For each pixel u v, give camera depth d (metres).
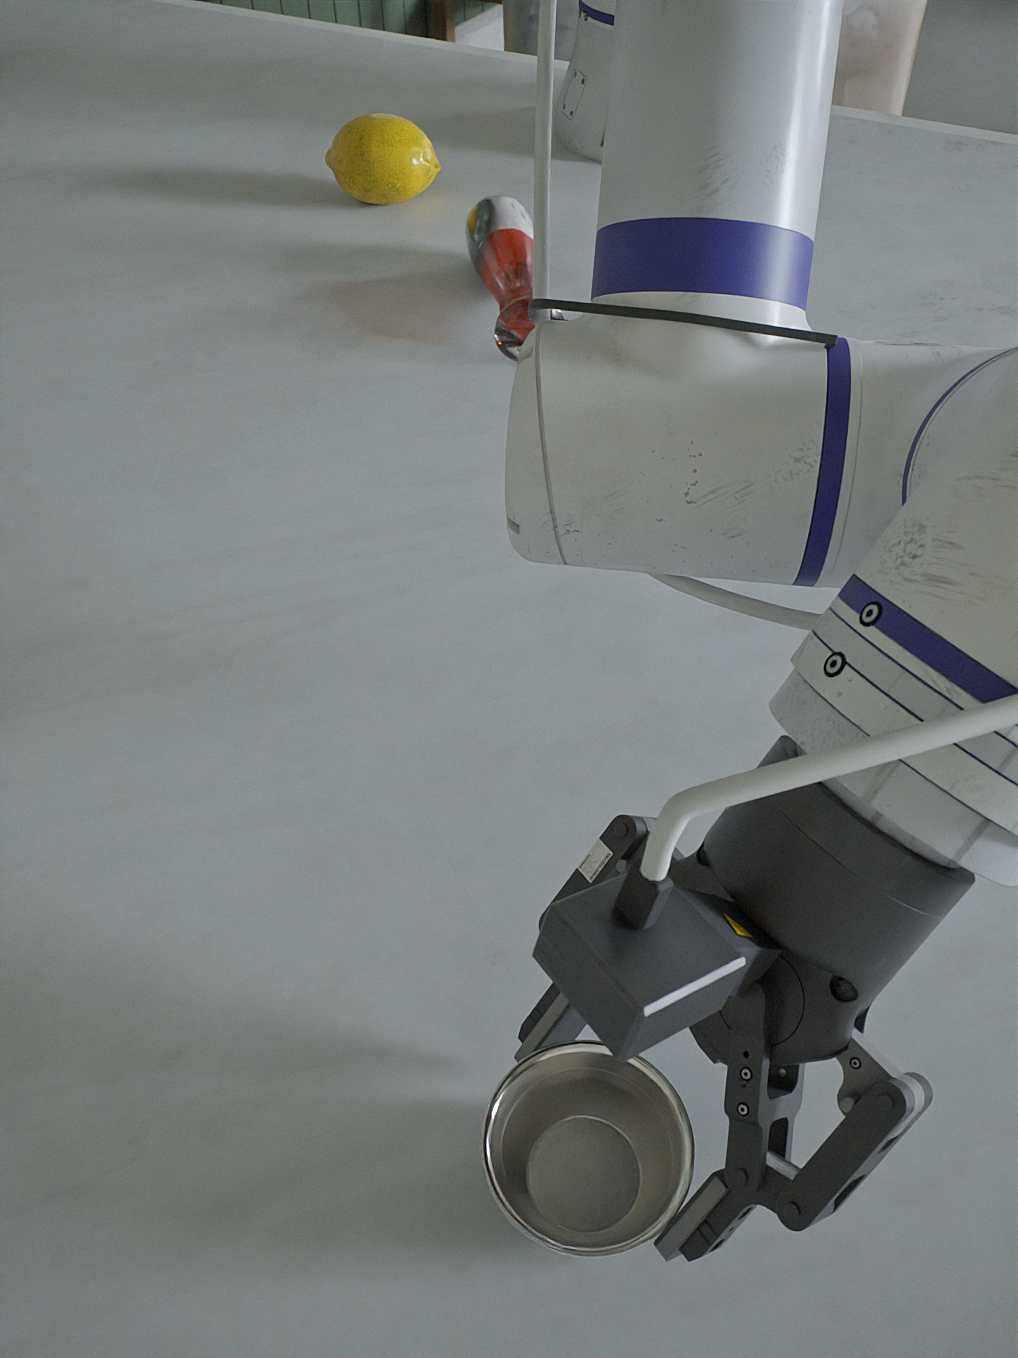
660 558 0.443
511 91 1.182
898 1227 0.400
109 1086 0.443
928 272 0.888
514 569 0.652
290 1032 0.457
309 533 0.679
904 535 0.328
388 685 0.590
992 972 0.468
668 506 0.421
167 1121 0.432
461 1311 0.385
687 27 0.394
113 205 1.009
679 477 0.415
